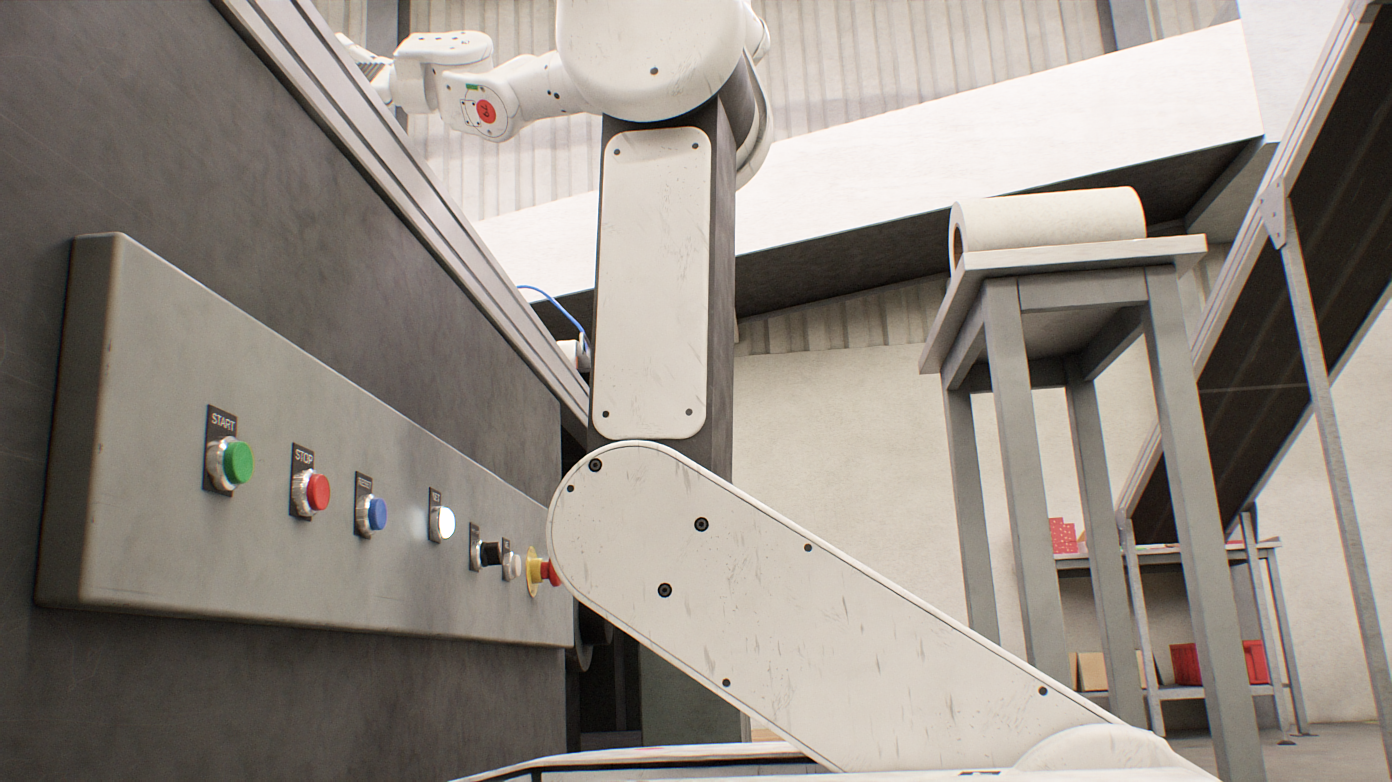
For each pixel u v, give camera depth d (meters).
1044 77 5.608
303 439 0.680
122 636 0.521
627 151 0.905
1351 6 2.898
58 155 0.498
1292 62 5.514
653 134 0.904
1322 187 3.387
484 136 1.293
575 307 5.849
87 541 0.465
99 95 0.533
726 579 0.759
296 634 0.705
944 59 7.230
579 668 1.891
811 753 0.719
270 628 0.671
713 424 0.845
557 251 5.589
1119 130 5.498
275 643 0.676
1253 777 1.203
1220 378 4.235
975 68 7.194
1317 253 3.641
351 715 0.784
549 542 0.792
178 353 0.543
